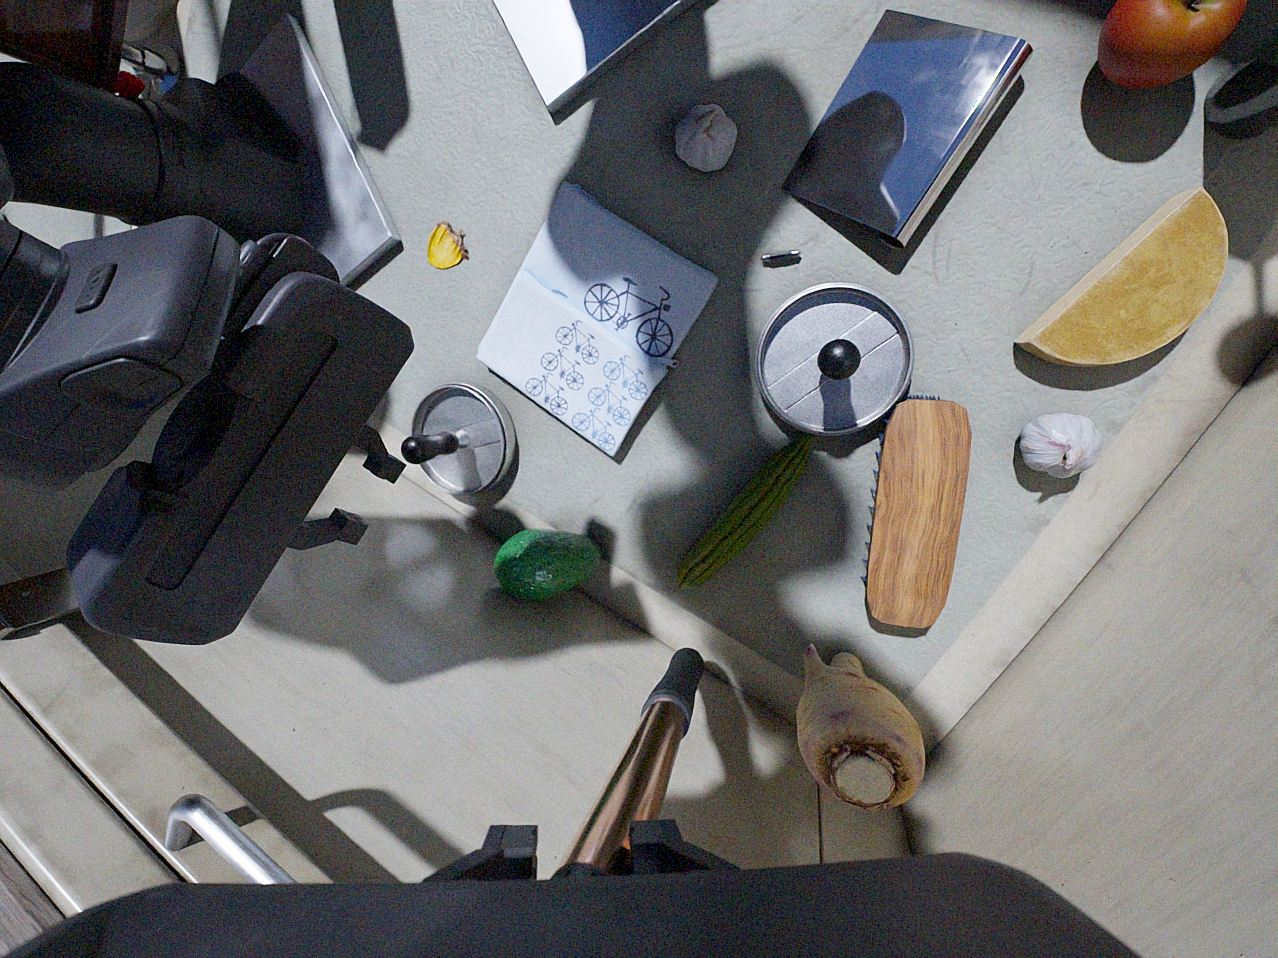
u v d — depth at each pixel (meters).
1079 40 0.334
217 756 0.262
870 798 0.330
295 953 0.082
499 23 0.469
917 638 0.445
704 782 0.390
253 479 0.239
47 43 0.479
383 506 0.536
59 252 0.168
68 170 0.389
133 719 0.244
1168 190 0.333
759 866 0.342
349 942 0.085
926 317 0.399
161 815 0.216
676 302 0.454
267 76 0.553
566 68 0.442
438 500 0.594
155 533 0.205
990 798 0.365
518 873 0.133
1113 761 0.292
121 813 0.212
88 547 0.209
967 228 0.378
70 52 0.496
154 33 0.622
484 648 0.419
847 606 0.461
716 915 0.093
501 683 0.394
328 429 0.259
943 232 0.384
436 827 0.280
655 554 0.516
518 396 0.535
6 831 0.189
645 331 0.470
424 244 0.540
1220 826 0.224
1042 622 0.410
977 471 0.406
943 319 0.395
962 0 0.352
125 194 0.432
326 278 0.234
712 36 0.412
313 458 0.258
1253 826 0.213
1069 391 0.375
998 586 0.416
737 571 0.490
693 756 0.409
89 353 0.143
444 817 0.286
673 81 0.429
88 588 0.197
